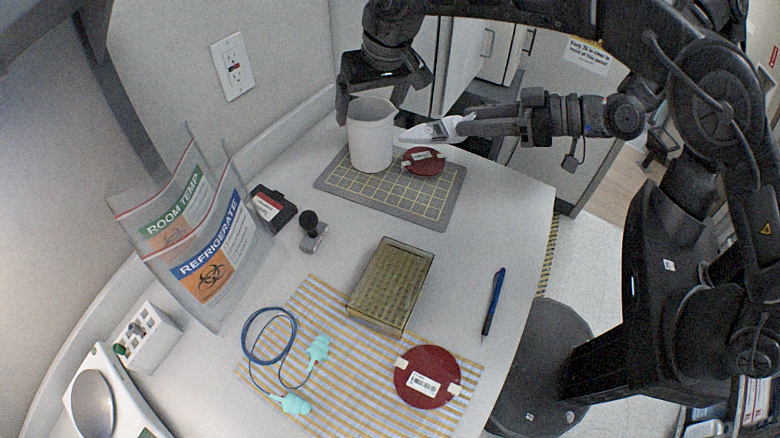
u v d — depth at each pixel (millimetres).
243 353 352
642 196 429
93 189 285
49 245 225
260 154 569
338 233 487
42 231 211
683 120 117
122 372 279
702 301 200
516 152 1553
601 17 136
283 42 511
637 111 269
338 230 491
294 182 566
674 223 346
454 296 410
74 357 258
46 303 221
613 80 952
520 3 186
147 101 323
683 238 334
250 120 533
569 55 1015
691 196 314
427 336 373
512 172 577
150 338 299
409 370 328
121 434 200
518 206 517
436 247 466
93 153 269
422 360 336
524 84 1254
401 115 765
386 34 311
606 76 963
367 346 364
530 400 778
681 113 116
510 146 1550
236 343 361
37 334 197
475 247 463
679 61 102
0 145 120
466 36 571
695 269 303
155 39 288
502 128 400
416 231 487
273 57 509
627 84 269
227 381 323
